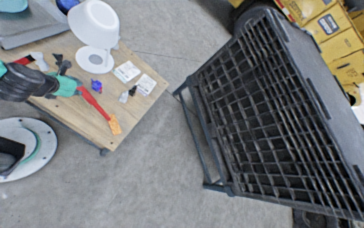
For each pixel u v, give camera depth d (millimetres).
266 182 1207
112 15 606
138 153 1578
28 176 1097
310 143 908
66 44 792
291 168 1038
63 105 691
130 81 922
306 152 918
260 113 1158
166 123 1892
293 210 2708
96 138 717
